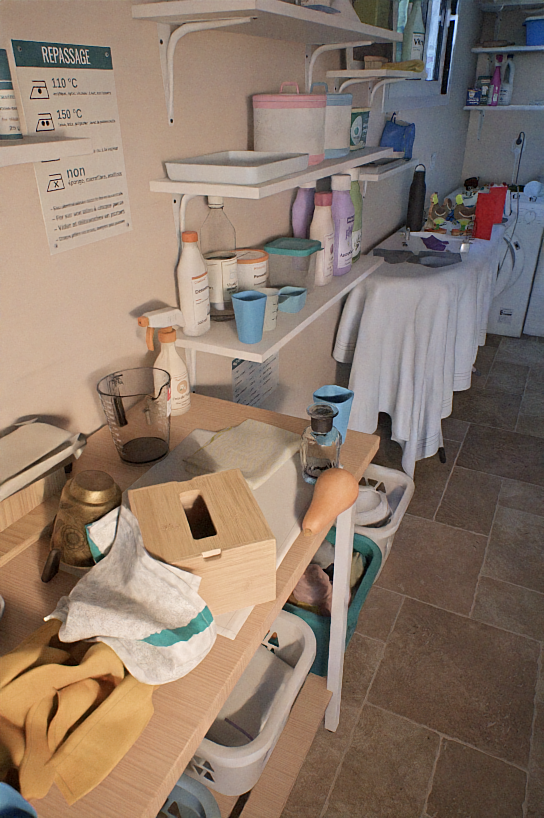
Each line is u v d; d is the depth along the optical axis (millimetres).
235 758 1037
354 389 2080
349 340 2242
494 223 2762
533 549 2073
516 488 2388
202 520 830
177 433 1102
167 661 596
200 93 1208
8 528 845
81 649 659
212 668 653
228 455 1015
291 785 1222
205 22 1022
